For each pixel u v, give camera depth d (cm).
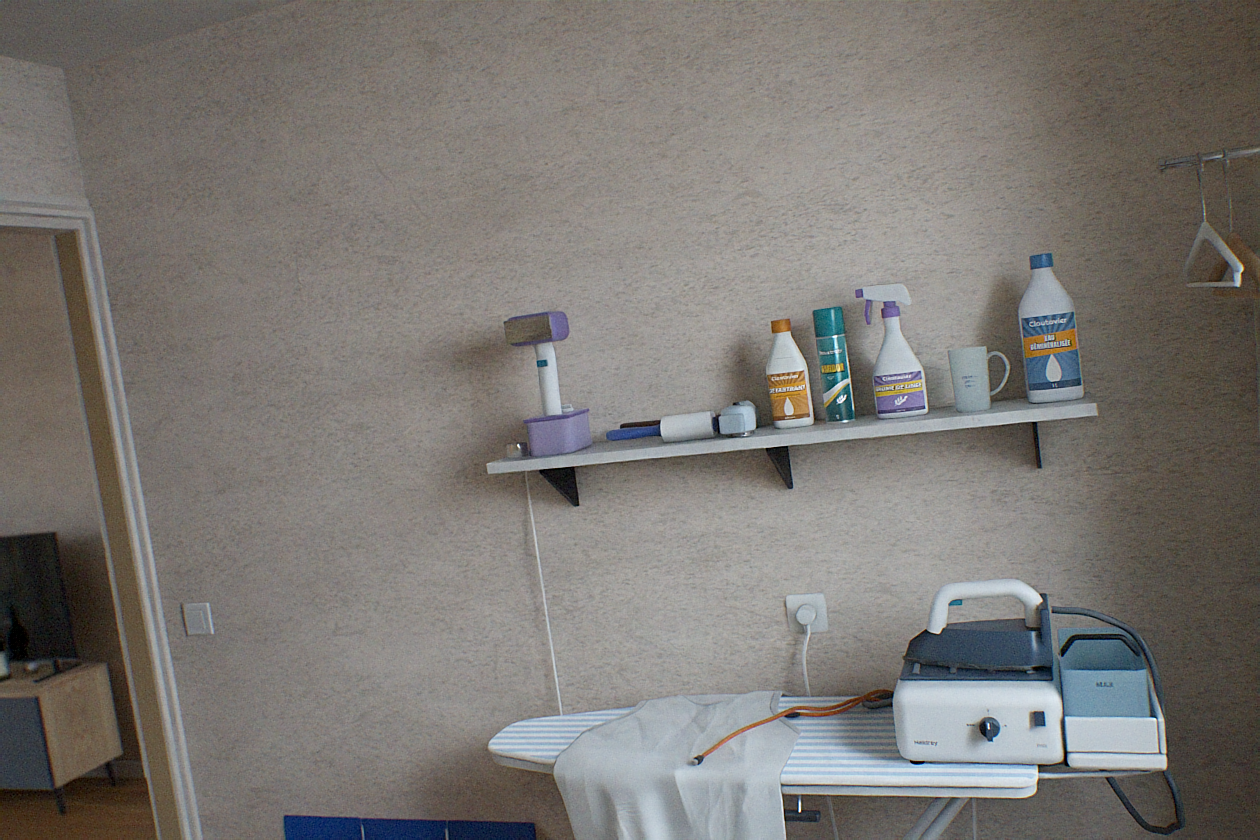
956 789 171.1
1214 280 180.5
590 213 226.3
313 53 244.0
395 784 260.0
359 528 254.8
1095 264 195.0
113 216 268.5
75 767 460.9
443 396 243.1
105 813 450.5
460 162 234.9
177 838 278.8
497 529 242.5
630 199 223.0
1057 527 202.5
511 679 245.8
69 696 461.7
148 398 271.5
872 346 210.0
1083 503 200.4
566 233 228.6
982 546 207.4
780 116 210.8
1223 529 193.1
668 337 223.7
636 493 230.2
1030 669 174.5
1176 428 193.7
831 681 220.6
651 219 222.0
